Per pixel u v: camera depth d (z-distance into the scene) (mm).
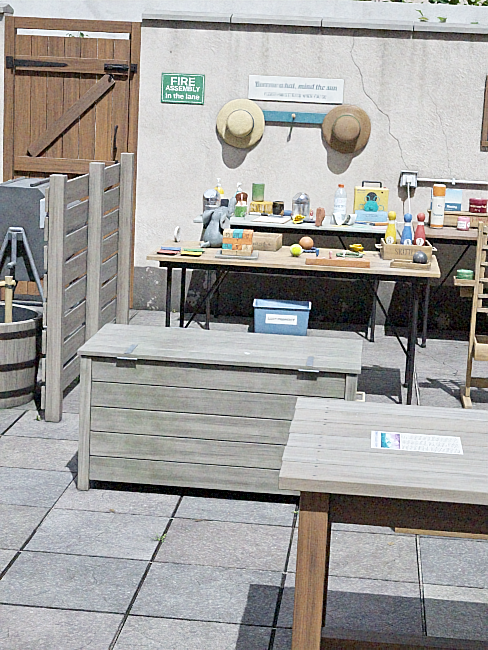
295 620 3285
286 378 5238
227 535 4971
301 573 3260
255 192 8994
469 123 8945
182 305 7489
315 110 9034
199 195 9223
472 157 8985
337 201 8926
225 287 9326
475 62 8867
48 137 9247
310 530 3237
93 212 7067
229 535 4972
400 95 8957
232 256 6867
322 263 6786
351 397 5220
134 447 5356
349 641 3631
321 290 9260
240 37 8994
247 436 5299
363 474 3230
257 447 5303
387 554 4852
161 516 5151
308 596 3270
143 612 4243
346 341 5707
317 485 3180
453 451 3463
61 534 4900
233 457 5321
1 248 7266
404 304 9218
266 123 9084
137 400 5318
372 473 3241
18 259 7316
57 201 6194
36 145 9266
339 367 5200
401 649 3620
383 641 3627
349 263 6777
